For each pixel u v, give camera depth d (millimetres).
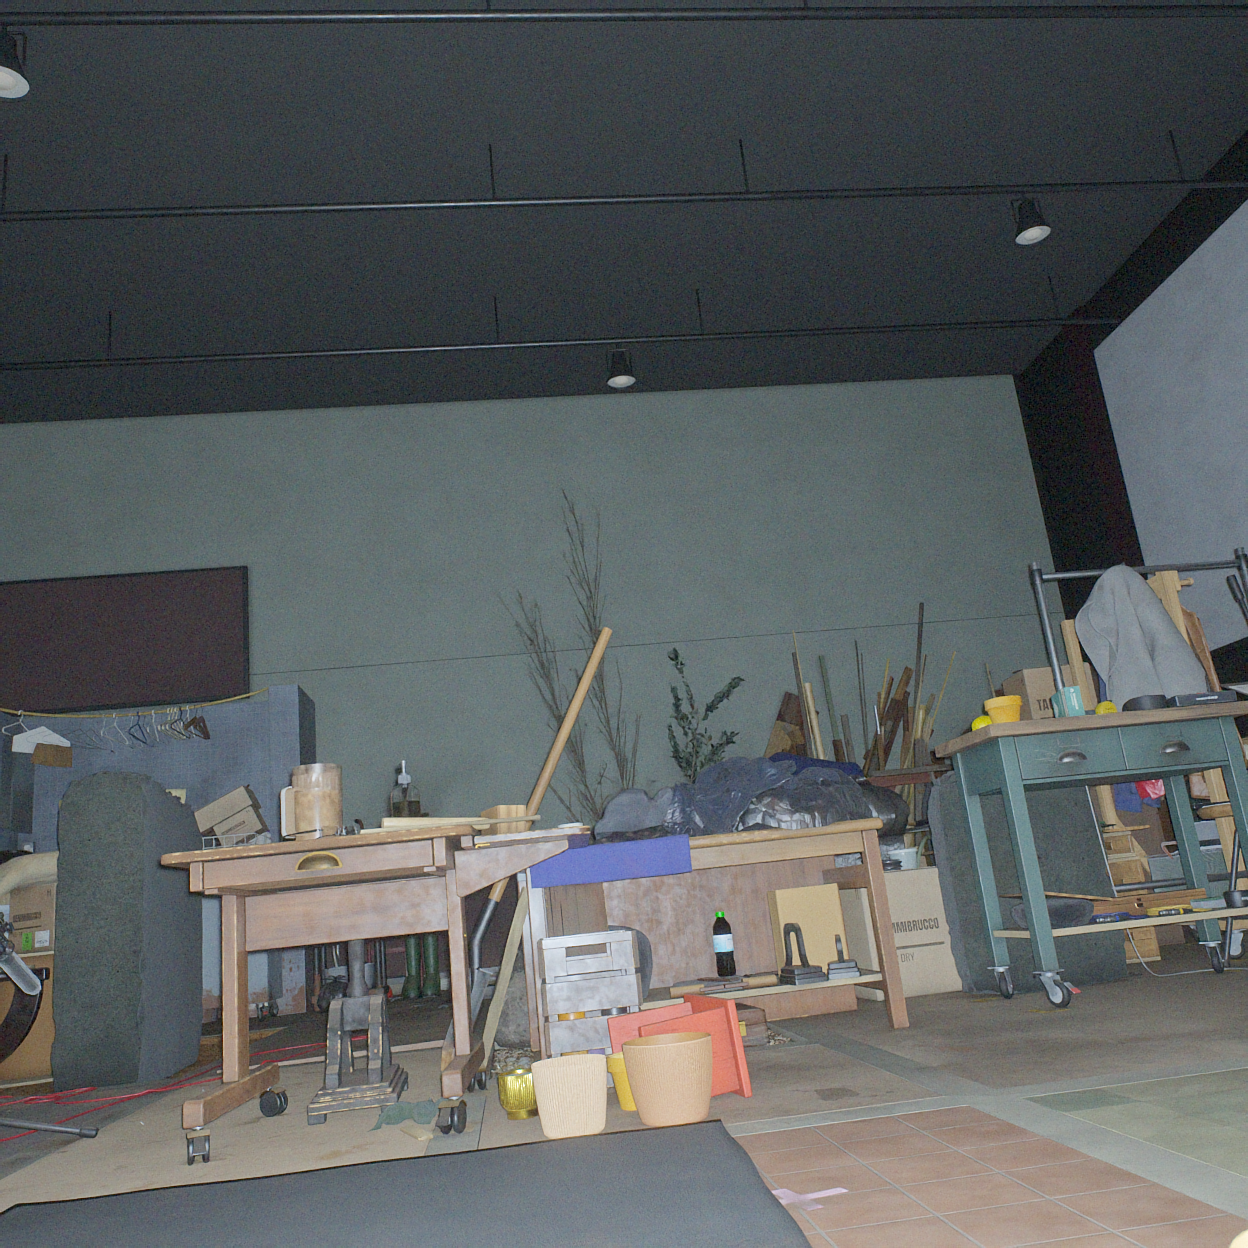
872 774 7545
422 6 4950
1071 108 6076
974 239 7237
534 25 5121
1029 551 8841
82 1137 2700
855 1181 1556
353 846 2390
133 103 5332
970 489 8942
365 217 6362
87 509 8182
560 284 7247
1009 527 8882
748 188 5952
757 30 5292
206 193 6019
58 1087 3775
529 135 5837
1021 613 8686
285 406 8496
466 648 8173
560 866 3096
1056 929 3251
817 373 8887
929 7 4795
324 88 5366
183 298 6959
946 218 6972
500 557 8393
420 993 6952
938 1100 2054
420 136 5759
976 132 6190
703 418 8883
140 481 8280
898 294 7817
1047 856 3762
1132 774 3419
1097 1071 2170
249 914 2620
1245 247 6460
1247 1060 2121
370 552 8303
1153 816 5066
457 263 6897
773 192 5940
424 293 7185
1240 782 3411
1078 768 3372
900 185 6591
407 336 7682
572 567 8427
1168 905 3562
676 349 8260
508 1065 3342
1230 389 6679
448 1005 5510
